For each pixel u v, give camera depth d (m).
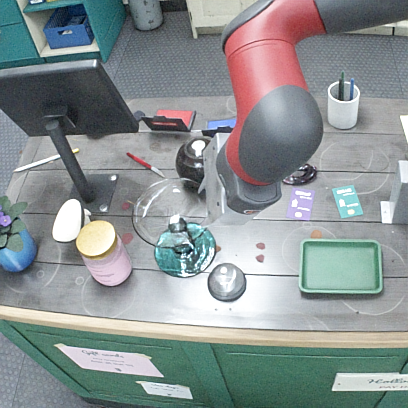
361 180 1.179
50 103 1.054
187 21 3.285
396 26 2.808
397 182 1.018
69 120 1.077
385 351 1.032
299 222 1.138
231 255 1.116
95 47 3.069
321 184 1.191
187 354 1.176
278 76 0.544
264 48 0.552
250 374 1.272
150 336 1.060
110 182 1.286
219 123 1.338
